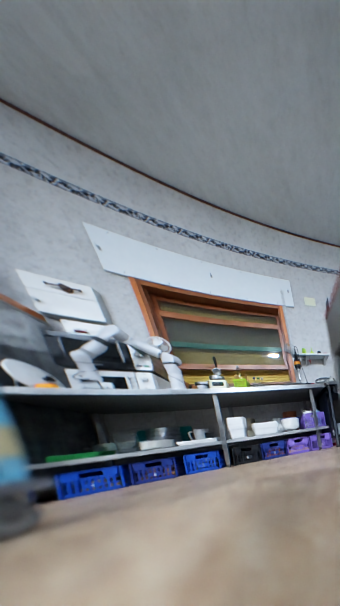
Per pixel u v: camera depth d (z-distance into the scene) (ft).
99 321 6.880
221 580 0.724
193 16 5.958
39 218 6.929
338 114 7.037
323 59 6.414
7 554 1.712
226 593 0.657
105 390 5.156
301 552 0.783
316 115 6.977
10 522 2.229
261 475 3.109
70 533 1.885
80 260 7.065
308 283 9.538
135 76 6.472
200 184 7.886
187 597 0.689
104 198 7.372
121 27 6.081
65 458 5.200
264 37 6.135
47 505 4.611
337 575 0.627
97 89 6.661
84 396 5.244
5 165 6.879
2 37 6.367
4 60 6.573
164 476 5.793
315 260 9.708
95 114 6.949
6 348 5.660
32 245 6.835
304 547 0.814
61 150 7.214
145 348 5.691
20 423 5.431
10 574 1.310
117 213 7.428
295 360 8.620
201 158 7.421
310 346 9.455
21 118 7.067
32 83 6.738
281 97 6.690
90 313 6.831
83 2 5.953
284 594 0.597
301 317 9.349
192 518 1.518
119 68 6.419
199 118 6.866
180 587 0.748
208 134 7.068
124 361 5.951
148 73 6.429
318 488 1.704
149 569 0.929
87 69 6.480
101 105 6.829
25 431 5.464
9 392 4.796
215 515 1.474
